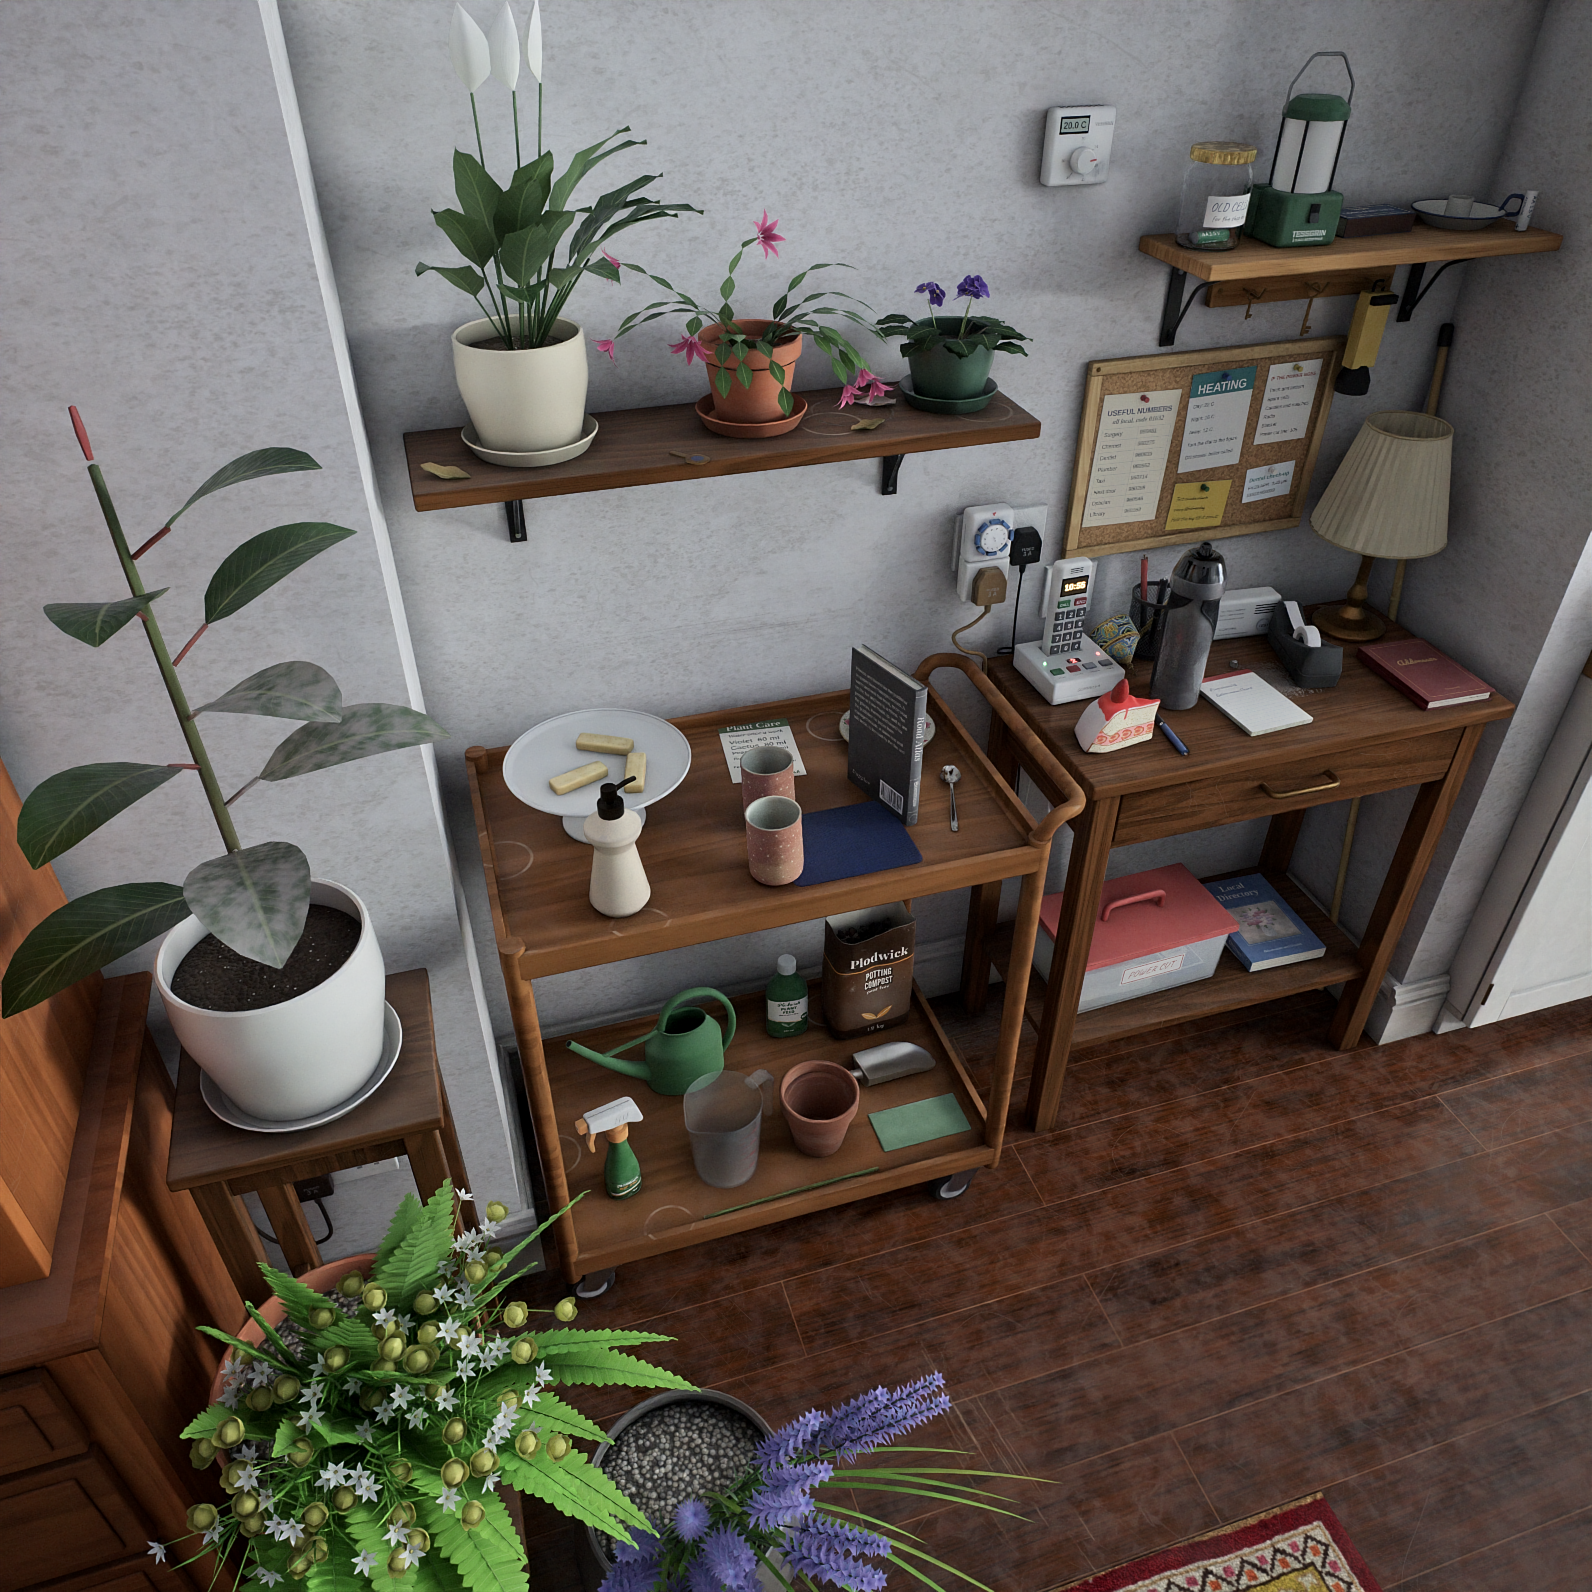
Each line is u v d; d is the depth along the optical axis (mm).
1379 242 1599
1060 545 1883
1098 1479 1665
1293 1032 2311
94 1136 1193
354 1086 1289
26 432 1051
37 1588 1220
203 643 1202
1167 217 1631
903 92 1444
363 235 1361
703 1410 1572
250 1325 1297
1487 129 1697
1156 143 1569
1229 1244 1952
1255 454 1881
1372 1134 2123
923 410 1551
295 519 1161
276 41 1083
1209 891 2291
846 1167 1918
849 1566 1179
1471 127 1688
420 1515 1112
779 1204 1839
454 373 1473
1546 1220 1987
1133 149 1565
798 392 1608
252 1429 1001
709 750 1774
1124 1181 2046
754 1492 1301
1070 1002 1939
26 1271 1059
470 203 1252
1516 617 1840
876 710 1595
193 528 1137
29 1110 1097
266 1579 987
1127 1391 1762
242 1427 933
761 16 1355
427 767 1421
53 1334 1030
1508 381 1780
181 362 1056
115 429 1070
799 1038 2132
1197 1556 1581
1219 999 2105
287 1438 940
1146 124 1551
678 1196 1876
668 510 1657
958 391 1530
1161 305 1702
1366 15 1556
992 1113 1875
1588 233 1622
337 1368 981
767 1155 1936
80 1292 1061
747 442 1465
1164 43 1501
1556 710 1900
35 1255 1053
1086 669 1820
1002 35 1440
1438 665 1874
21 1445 1077
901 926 2009
